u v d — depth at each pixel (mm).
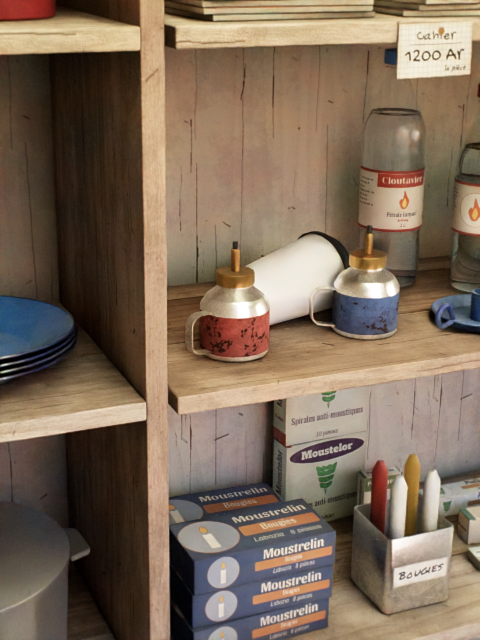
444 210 1531
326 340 1231
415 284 1427
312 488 1514
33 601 1140
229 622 1247
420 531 1350
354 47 1405
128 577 1209
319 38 1022
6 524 1245
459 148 1510
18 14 991
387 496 1501
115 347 1150
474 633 1328
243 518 1294
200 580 1216
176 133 1350
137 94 988
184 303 1345
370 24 1037
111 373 1133
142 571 1155
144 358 1061
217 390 1095
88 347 1202
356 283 1219
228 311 1147
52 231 1328
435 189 1515
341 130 1433
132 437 1131
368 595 1366
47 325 1162
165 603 1152
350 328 1231
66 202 1267
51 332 1141
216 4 1015
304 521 1289
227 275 1152
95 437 1271
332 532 1268
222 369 1147
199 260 1413
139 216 1024
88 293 1225
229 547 1234
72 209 1246
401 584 1328
